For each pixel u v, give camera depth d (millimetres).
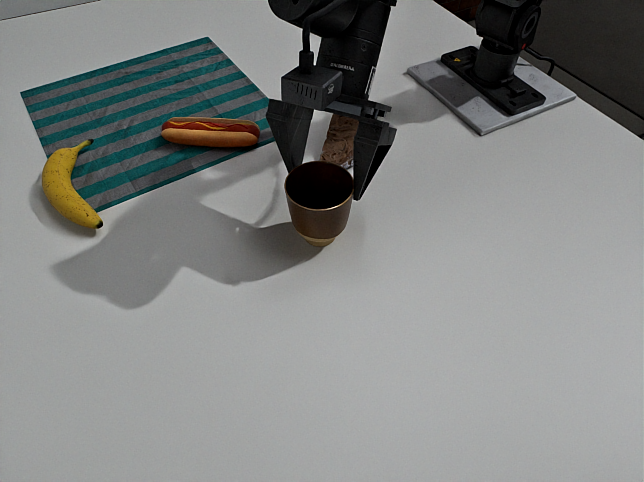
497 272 535
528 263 543
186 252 553
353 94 442
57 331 487
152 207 600
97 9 948
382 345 477
